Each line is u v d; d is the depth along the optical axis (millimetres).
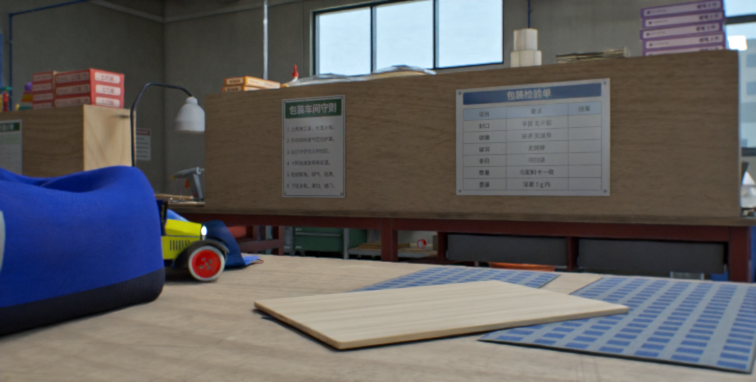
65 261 518
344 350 456
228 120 2379
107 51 8635
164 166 9461
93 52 8453
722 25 1714
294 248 7868
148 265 633
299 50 8370
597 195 1778
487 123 1922
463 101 1956
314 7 8262
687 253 1967
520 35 1985
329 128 2175
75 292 541
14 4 7557
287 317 535
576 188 1804
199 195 3253
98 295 570
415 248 7278
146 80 9184
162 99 9431
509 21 7094
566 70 1818
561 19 6836
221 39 8968
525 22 7013
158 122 9367
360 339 458
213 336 499
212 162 2415
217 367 414
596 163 1779
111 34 8689
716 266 1931
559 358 434
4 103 3165
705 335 487
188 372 403
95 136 2787
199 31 9152
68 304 540
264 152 2304
